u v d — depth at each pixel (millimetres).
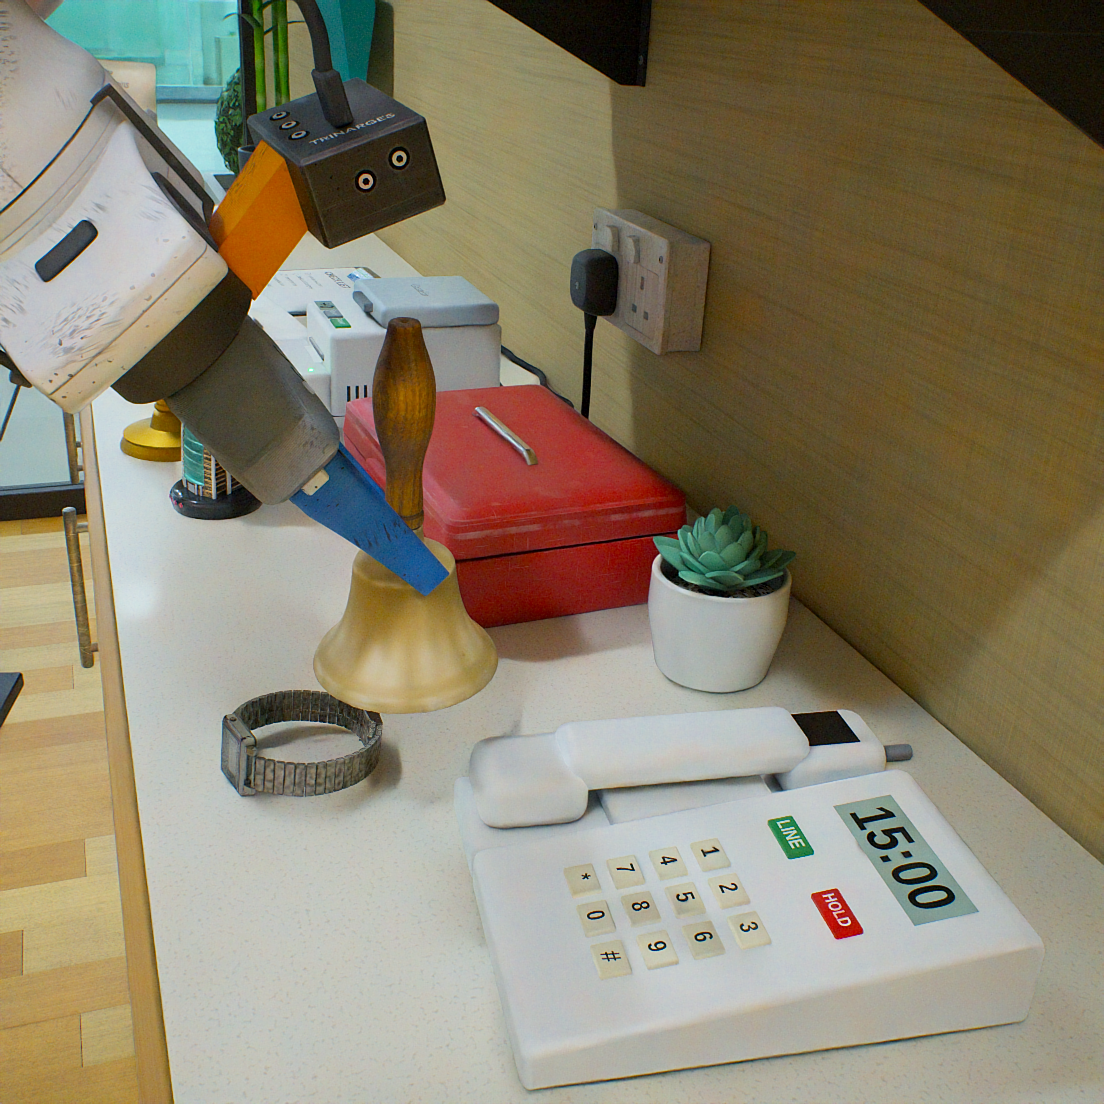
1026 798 658
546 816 573
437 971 525
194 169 416
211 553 880
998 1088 482
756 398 891
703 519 729
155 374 425
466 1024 499
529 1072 461
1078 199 587
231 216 434
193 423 428
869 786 580
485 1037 494
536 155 1253
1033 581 643
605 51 993
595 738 585
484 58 1373
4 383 4033
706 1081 479
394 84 1747
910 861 532
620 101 1054
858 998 480
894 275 726
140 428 1059
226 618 795
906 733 710
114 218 361
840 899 512
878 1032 491
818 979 478
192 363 425
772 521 888
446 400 950
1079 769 625
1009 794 660
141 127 382
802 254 816
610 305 1010
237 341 430
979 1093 479
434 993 514
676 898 520
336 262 1742
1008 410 648
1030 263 621
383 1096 465
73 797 2087
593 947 499
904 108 701
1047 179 604
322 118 436
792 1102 472
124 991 1703
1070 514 613
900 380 731
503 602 790
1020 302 631
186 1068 472
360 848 596
